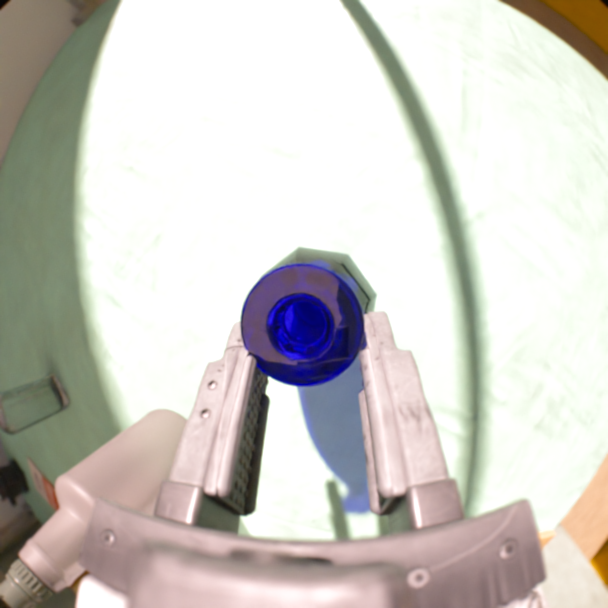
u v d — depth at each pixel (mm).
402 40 171
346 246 208
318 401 225
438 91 178
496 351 202
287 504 244
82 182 229
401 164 194
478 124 178
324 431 228
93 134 221
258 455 82
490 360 204
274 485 242
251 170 208
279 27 183
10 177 251
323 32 180
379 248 205
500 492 216
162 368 239
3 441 360
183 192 217
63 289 248
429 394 214
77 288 244
